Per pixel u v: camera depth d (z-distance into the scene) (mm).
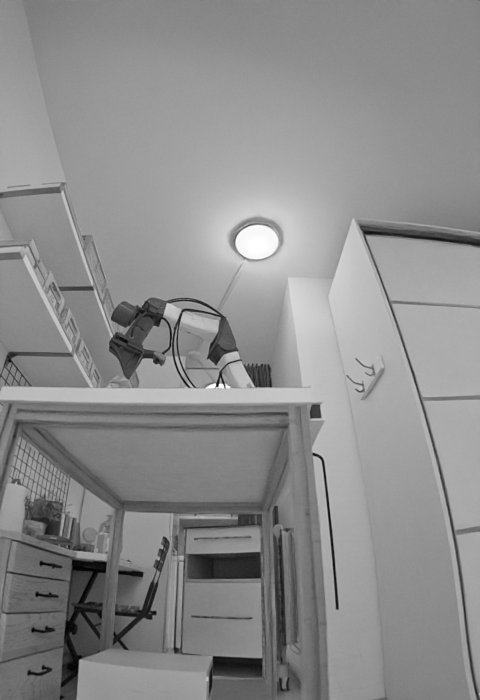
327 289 2538
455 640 811
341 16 1254
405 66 1413
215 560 2081
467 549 1009
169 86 1554
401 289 1716
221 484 1114
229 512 1306
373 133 1728
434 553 1039
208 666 755
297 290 2520
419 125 1661
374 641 1290
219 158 1879
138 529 2202
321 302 2460
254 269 2540
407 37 1292
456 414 1314
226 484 1114
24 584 821
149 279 2612
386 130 1707
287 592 1614
